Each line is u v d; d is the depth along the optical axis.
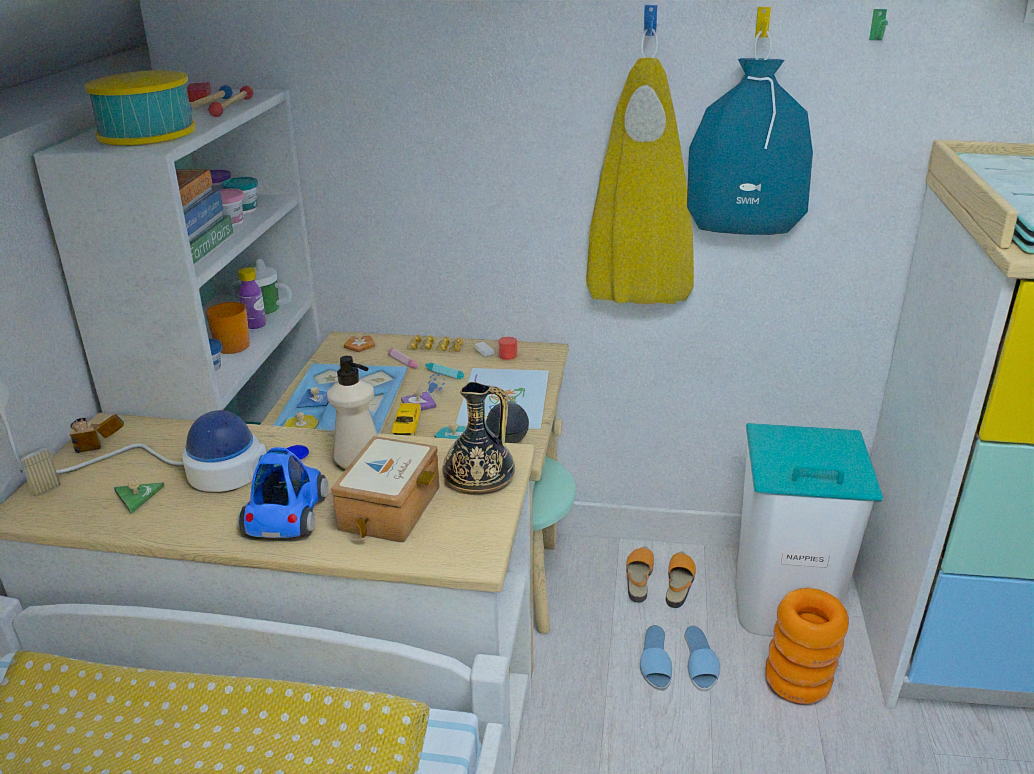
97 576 1.224
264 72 1.660
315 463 1.342
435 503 1.249
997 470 1.309
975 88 1.478
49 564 1.228
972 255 1.312
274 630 1.150
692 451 1.916
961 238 1.364
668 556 1.989
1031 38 1.426
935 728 1.557
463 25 1.563
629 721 1.593
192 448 1.261
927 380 1.494
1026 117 1.486
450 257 1.785
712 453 1.911
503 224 1.734
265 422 1.564
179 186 1.386
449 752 1.074
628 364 1.839
